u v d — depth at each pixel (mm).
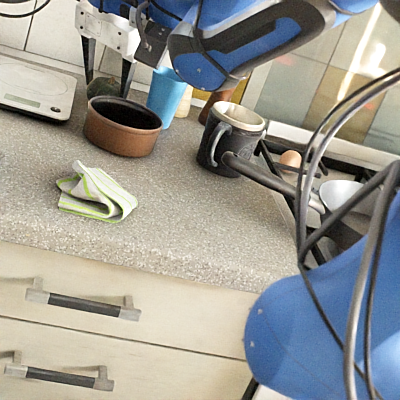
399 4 534
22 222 929
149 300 1063
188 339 1107
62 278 1024
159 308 1072
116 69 1485
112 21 1214
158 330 1091
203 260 996
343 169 1603
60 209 977
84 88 1410
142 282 1046
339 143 1567
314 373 588
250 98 1557
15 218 927
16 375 1042
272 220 1175
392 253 573
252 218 1156
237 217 1141
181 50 859
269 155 1438
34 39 1432
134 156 1200
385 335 571
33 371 1044
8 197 961
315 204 1166
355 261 598
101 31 1238
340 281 594
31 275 1014
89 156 1153
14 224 928
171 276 1048
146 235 997
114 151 1186
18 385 1104
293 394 608
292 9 726
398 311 566
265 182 1128
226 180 1252
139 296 1057
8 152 1072
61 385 1116
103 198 992
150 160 1218
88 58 1319
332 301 588
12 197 965
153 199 1098
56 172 1069
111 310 1011
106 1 1179
